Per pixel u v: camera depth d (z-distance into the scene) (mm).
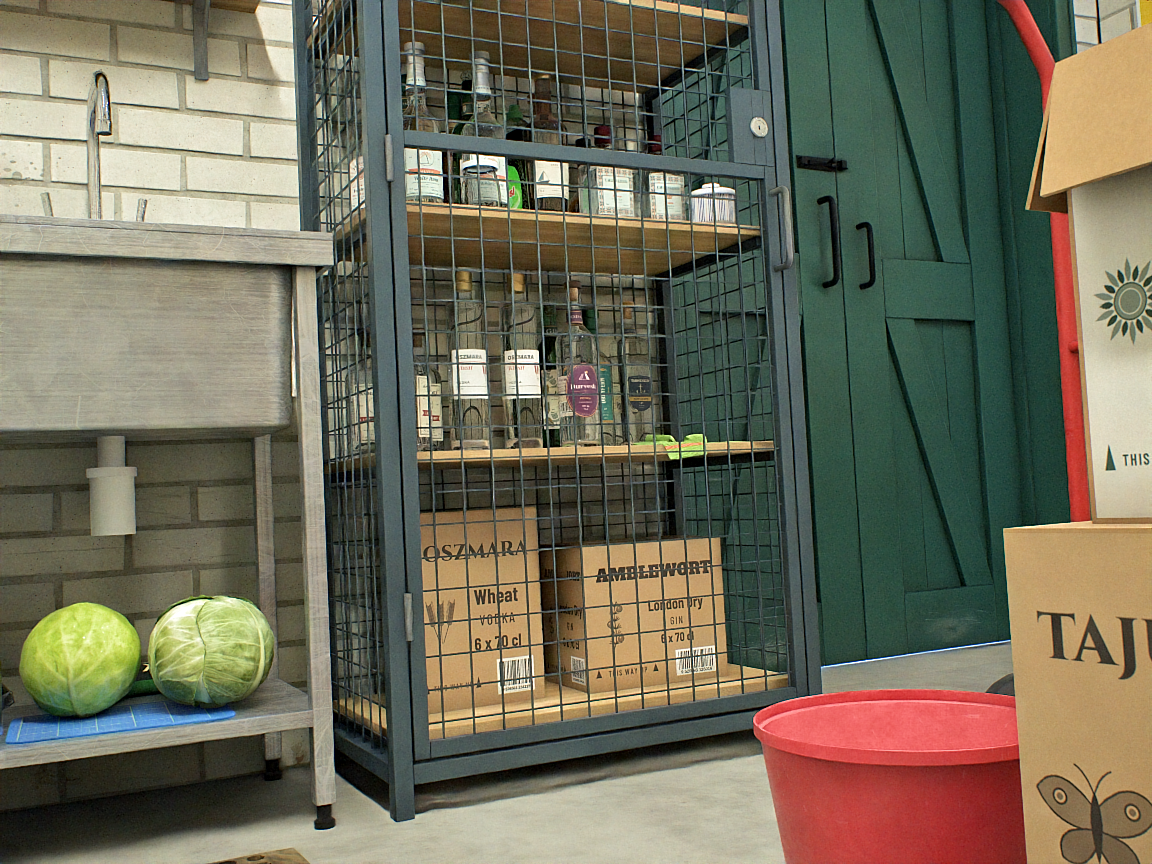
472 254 2157
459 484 2261
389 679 1705
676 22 2116
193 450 2042
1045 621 703
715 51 2232
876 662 2950
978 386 3189
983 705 1143
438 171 1966
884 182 3112
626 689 2035
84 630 1652
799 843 1002
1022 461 3215
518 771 1969
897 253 3114
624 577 2051
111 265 1616
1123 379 707
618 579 2046
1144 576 647
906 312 3084
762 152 2083
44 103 1973
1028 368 3204
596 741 1846
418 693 1720
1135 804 654
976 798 921
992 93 3285
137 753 1964
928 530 3089
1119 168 677
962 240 3198
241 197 2117
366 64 1757
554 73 1913
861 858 948
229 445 2071
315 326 1722
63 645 1635
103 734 1568
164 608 1999
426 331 1775
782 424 2057
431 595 1910
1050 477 3145
